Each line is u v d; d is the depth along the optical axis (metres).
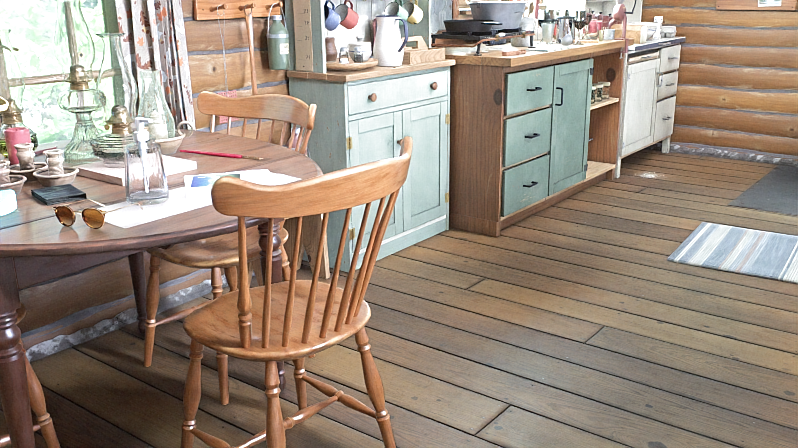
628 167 5.298
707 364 2.572
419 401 2.361
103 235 1.546
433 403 2.350
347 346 2.723
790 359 2.599
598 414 2.281
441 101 3.749
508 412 2.297
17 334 1.686
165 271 3.020
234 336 1.789
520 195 3.939
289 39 3.284
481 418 2.266
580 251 3.659
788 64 5.141
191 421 1.952
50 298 2.654
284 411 2.313
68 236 1.541
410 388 2.438
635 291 3.180
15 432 1.736
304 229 3.352
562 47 4.011
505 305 3.055
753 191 4.656
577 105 4.305
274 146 2.375
